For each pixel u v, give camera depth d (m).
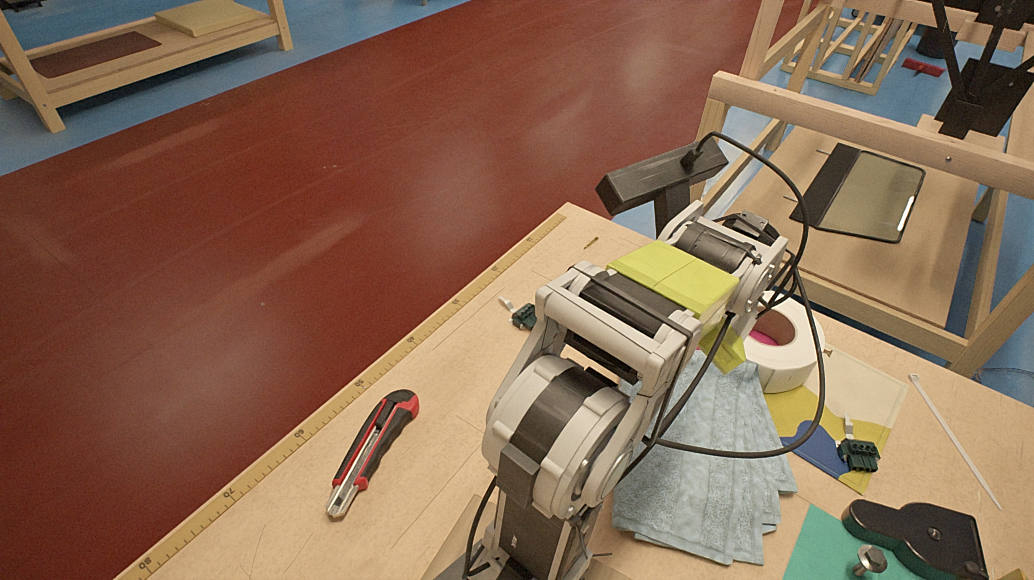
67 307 2.007
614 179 0.467
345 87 3.363
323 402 1.750
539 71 3.612
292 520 0.635
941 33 1.363
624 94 3.404
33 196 2.485
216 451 1.618
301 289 2.109
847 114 1.527
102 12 4.184
